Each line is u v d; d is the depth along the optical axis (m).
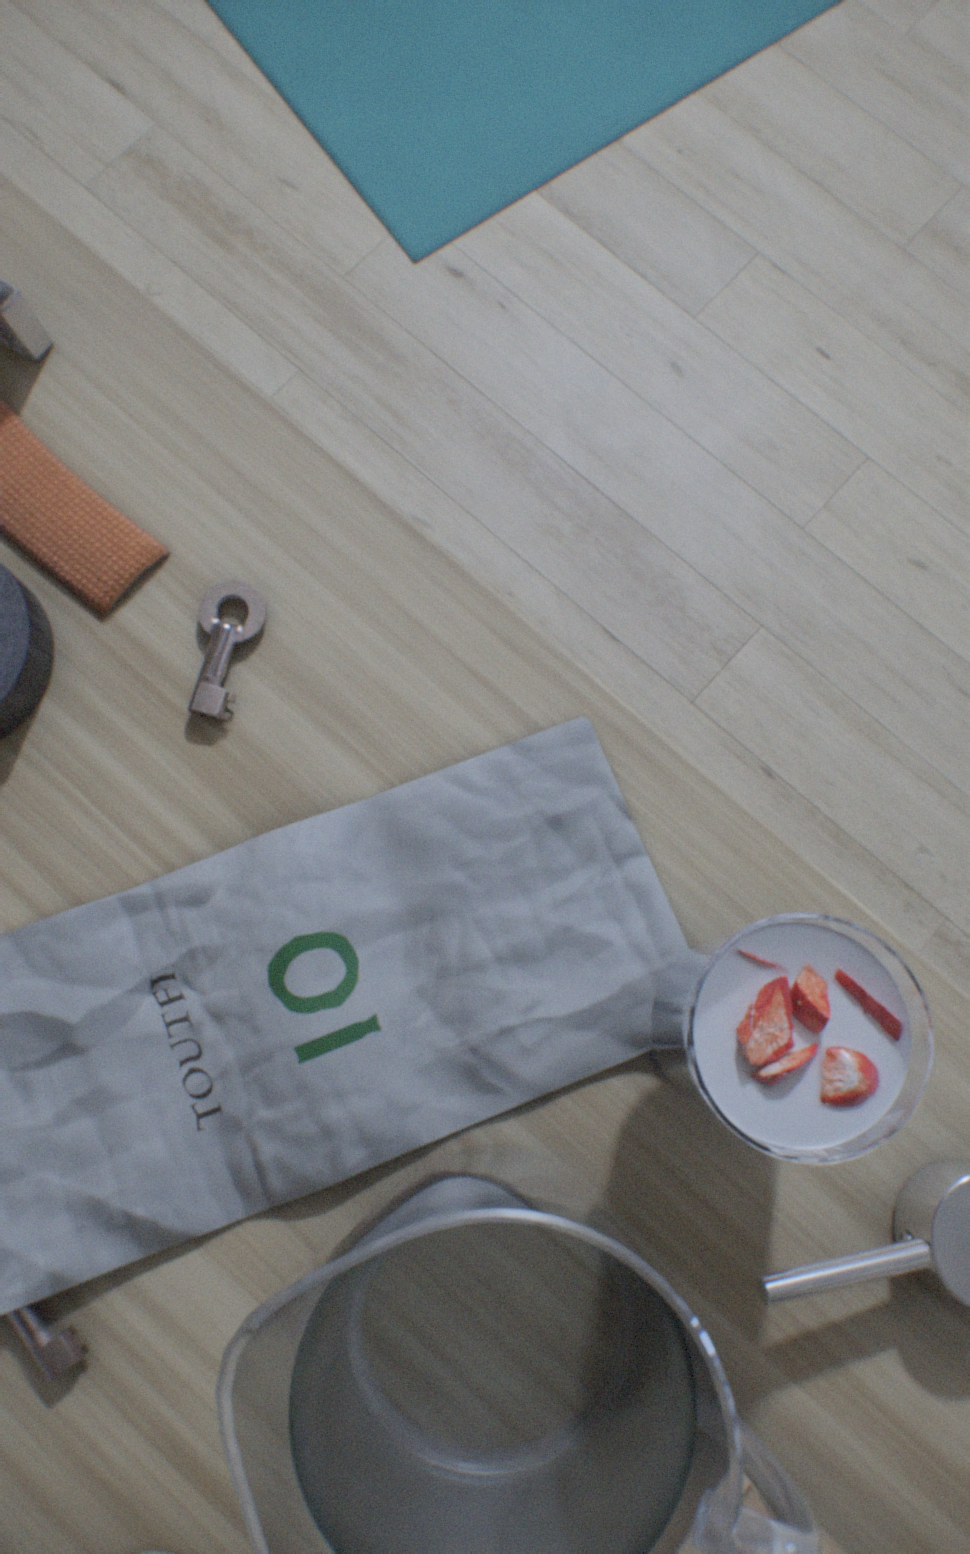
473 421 1.431
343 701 0.430
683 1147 0.401
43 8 1.534
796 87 1.538
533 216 1.490
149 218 1.476
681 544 1.406
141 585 0.437
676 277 1.478
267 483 0.446
